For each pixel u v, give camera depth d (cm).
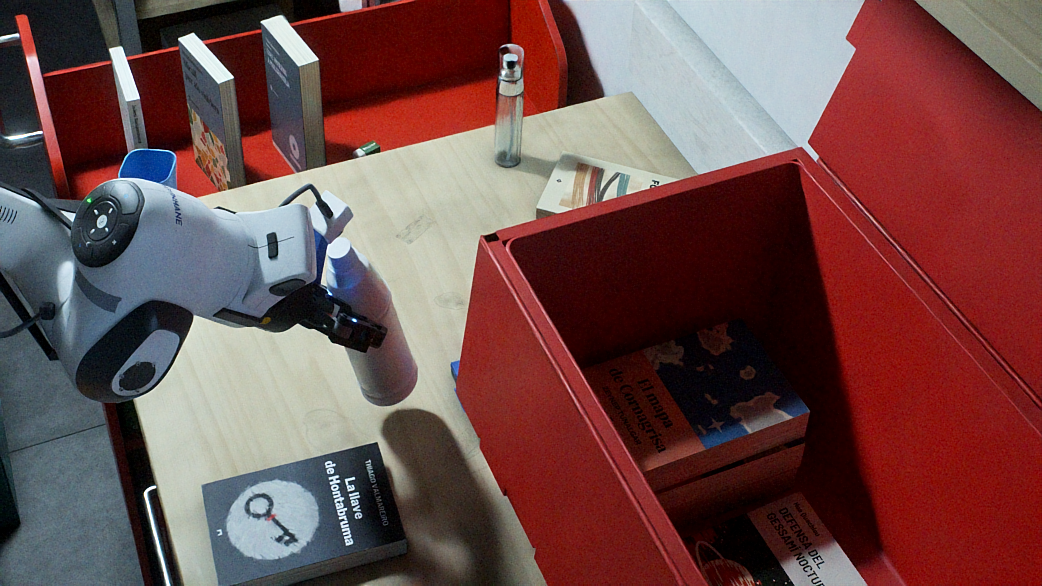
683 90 168.2
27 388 269.8
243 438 141.0
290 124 187.0
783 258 141.4
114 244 103.3
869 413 131.6
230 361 149.1
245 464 138.5
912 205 125.4
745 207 136.6
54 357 111.3
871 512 133.9
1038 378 112.7
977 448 117.7
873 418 131.1
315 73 179.1
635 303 136.7
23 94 343.3
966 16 86.0
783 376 135.8
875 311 128.2
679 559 99.5
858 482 135.2
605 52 198.3
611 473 105.8
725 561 129.2
